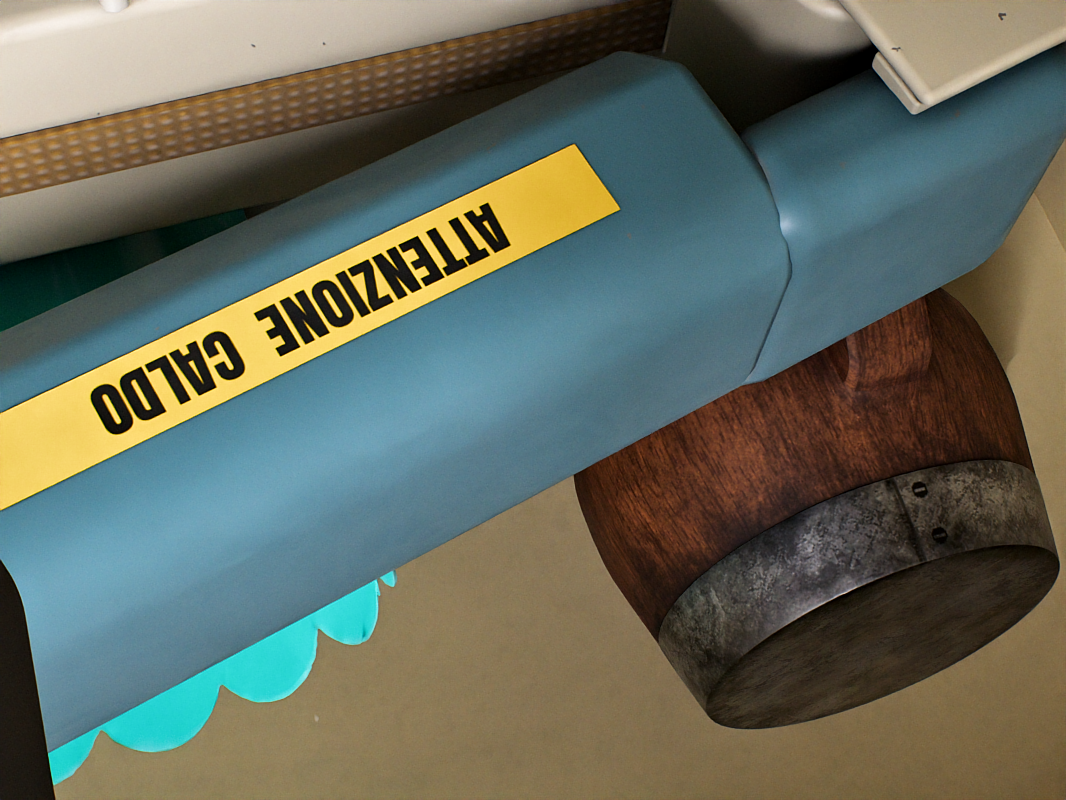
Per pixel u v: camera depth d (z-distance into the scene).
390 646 0.609
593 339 0.320
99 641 0.301
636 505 0.494
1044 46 0.339
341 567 0.335
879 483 0.465
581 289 0.318
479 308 0.313
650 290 0.322
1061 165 0.684
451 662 0.608
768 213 0.329
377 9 0.356
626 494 0.497
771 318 0.352
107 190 0.382
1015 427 0.499
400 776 0.590
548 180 0.325
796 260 0.336
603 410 0.342
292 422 0.302
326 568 0.331
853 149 0.333
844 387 0.471
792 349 0.375
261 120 0.374
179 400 0.301
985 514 0.470
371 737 0.595
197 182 0.390
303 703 0.599
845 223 0.334
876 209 0.336
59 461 0.295
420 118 0.395
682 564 0.485
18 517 0.290
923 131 0.337
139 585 0.297
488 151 0.328
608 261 0.320
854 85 0.342
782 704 0.523
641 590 0.505
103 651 0.306
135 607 0.299
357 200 0.324
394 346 0.309
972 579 0.483
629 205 0.324
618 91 0.336
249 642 0.343
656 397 0.353
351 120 0.387
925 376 0.477
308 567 0.326
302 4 0.348
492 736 0.598
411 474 0.316
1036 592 0.513
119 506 0.293
